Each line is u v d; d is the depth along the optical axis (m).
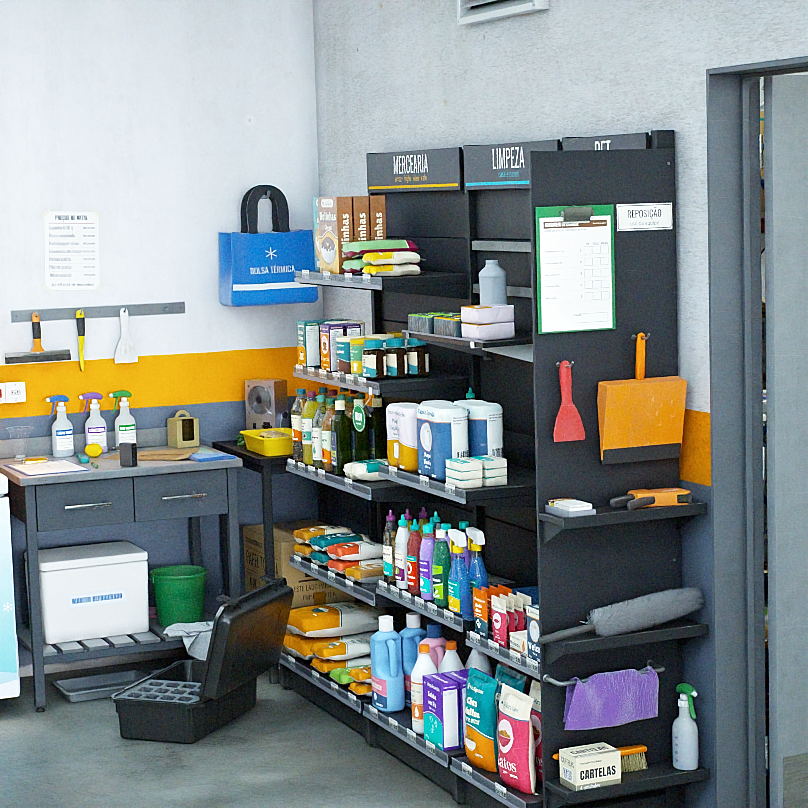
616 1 5.377
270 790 5.832
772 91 5.001
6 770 6.118
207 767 6.086
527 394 5.974
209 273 7.472
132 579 7.015
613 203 5.062
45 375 7.249
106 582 6.975
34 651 6.771
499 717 5.327
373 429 6.526
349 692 6.372
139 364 7.392
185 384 7.473
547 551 5.077
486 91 6.175
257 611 6.422
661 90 5.191
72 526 6.786
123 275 7.335
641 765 5.206
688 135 5.082
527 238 5.898
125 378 7.375
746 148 5.017
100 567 6.960
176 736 6.353
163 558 7.501
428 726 5.763
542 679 5.106
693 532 5.202
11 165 7.126
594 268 5.046
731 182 5.022
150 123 7.324
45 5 7.123
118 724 6.616
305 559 6.875
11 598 6.705
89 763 6.167
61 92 7.176
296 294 7.395
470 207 6.214
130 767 6.111
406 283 6.181
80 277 7.268
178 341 7.446
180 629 7.037
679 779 5.146
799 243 5.088
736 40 4.843
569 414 5.006
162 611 7.127
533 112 5.886
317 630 6.736
